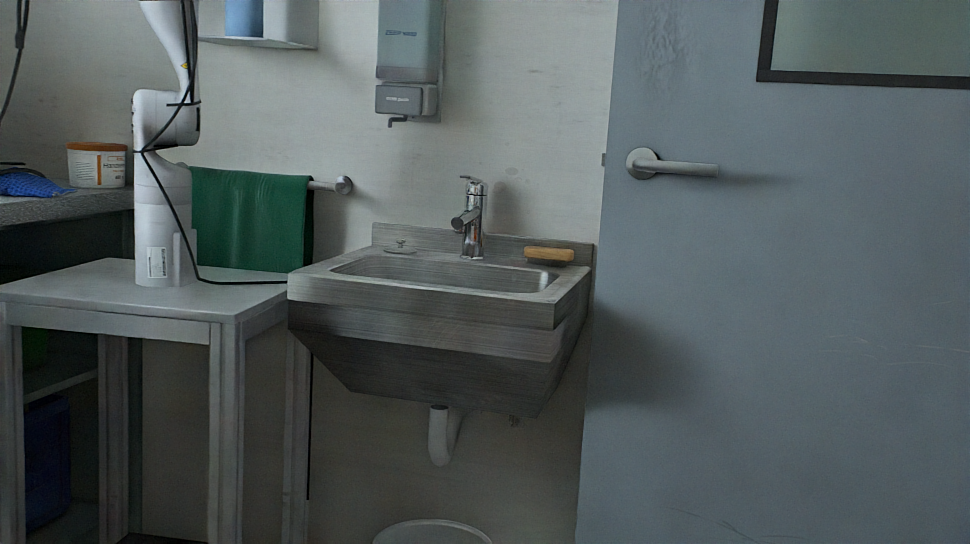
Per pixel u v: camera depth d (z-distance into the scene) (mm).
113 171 1930
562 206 1794
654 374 1550
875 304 1420
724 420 1522
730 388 1511
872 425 1447
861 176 1400
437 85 1810
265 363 2022
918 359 1411
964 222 1364
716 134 1461
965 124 1345
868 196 1401
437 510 1965
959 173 1357
